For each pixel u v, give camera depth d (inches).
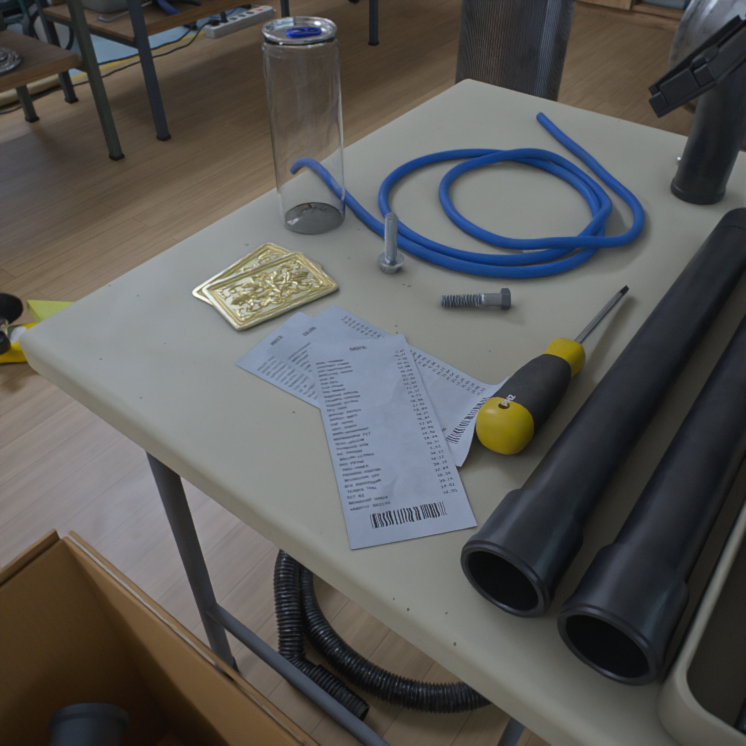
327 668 36.53
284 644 35.72
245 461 15.85
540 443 16.23
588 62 102.32
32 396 51.41
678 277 19.28
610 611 11.29
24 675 23.65
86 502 44.37
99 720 22.35
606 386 15.67
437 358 18.42
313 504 14.97
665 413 16.94
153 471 23.30
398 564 13.90
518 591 13.29
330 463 15.80
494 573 13.55
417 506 14.90
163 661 23.55
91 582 23.66
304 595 38.13
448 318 19.67
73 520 43.37
